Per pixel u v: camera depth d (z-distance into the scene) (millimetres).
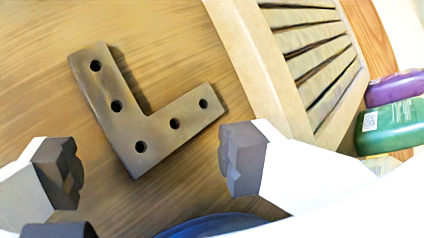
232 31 133
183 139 107
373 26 626
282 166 55
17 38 70
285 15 171
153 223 92
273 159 57
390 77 286
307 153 51
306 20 197
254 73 133
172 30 123
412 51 545
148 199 94
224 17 133
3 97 64
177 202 102
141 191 94
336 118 176
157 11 119
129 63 104
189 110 113
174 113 108
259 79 132
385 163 161
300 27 186
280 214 142
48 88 78
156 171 100
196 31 133
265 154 59
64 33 86
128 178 92
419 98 195
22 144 67
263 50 130
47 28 81
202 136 119
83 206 77
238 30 129
